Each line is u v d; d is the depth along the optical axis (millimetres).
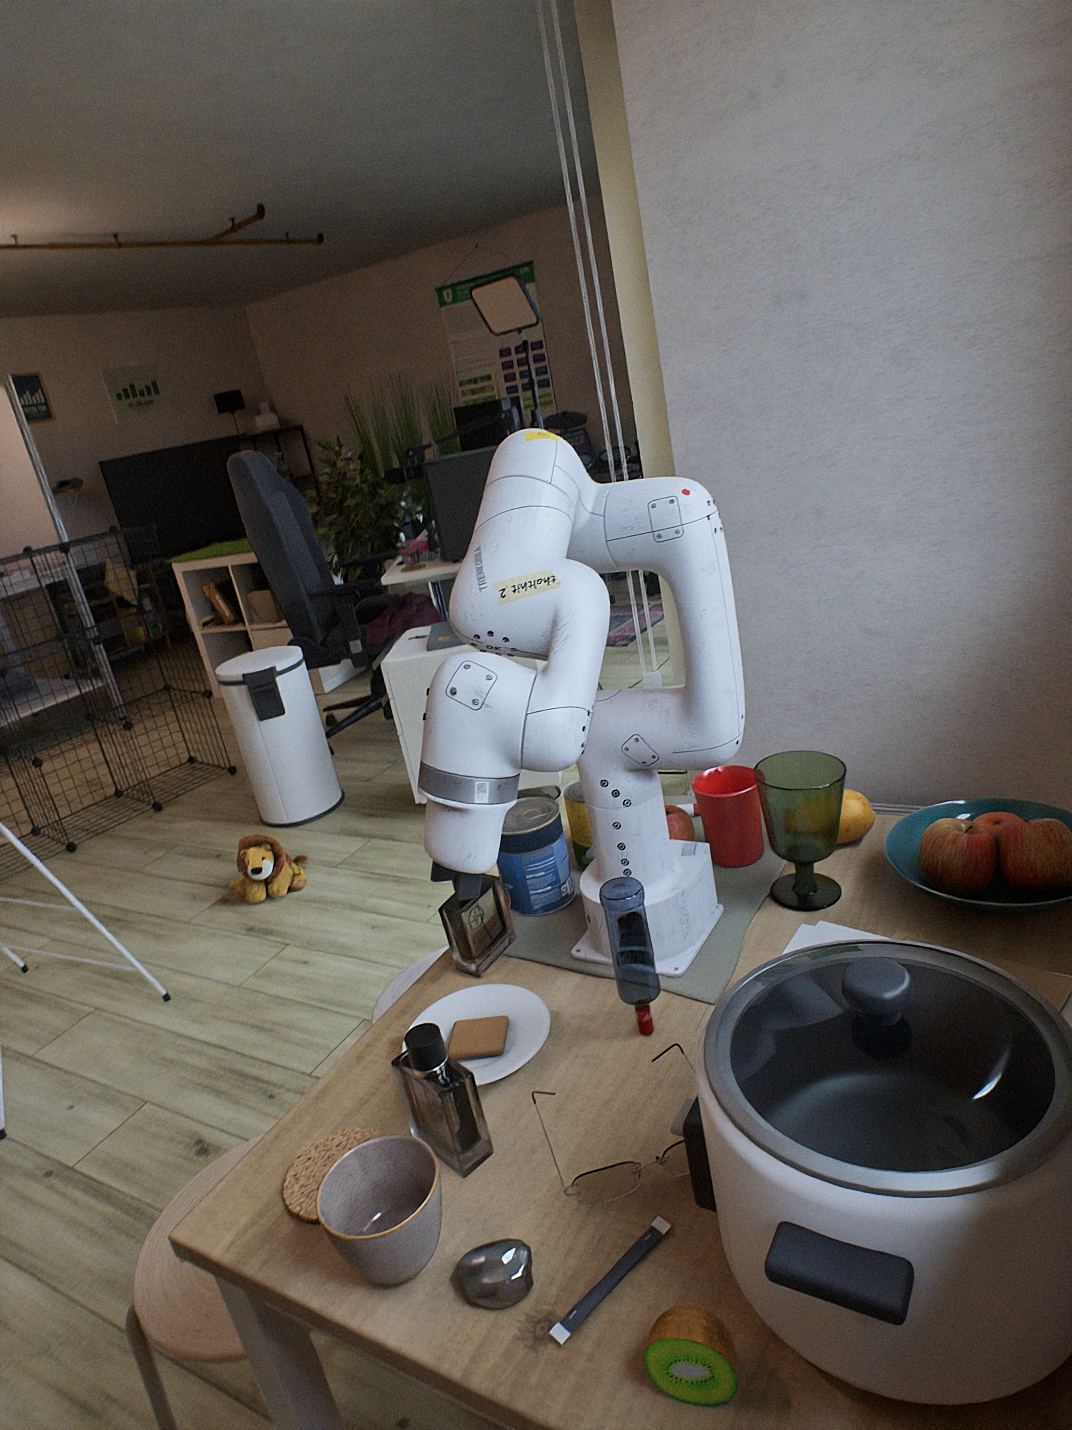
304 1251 709
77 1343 1521
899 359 1319
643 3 1310
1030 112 1144
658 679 1732
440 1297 651
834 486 1429
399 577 3302
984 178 1192
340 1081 884
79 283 5531
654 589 5499
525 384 6804
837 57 1221
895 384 1333
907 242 1260
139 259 5207
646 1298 621
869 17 1188
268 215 4786
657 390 2440
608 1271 645
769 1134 511
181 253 5273
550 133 4303
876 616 1472
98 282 5615
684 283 1426
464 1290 653
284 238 5435
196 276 6065
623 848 930
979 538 1355
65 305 6149
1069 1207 476
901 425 1350
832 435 1402
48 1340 1537
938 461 1343
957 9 1142
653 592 5507
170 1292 1042
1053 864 896
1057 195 1162
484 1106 817
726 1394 542
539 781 3071
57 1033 2382
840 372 1364
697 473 1530
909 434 1349
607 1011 905
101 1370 1467
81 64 2574
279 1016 2267
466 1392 594
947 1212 459
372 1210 710
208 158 3641
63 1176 1891
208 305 7407
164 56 2631
